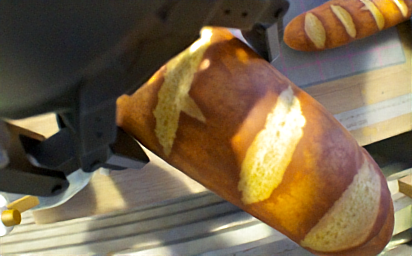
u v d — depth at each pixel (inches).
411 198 13.66
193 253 21.61
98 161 4.88
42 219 18.50
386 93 18.44
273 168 5.40
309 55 18.15
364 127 18.55
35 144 4.79
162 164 18.42
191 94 5.47
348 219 5.35
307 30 16.33
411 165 23.58
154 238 25.06
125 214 31.98
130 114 6.07
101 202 18.49
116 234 28.22
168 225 28.18
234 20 3.79
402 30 18.19
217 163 5.63
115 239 25.39
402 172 22.82
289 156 5.25
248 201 5.82
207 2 3.03
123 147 5.70
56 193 4.68
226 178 5.68
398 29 18.18
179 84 5.62
